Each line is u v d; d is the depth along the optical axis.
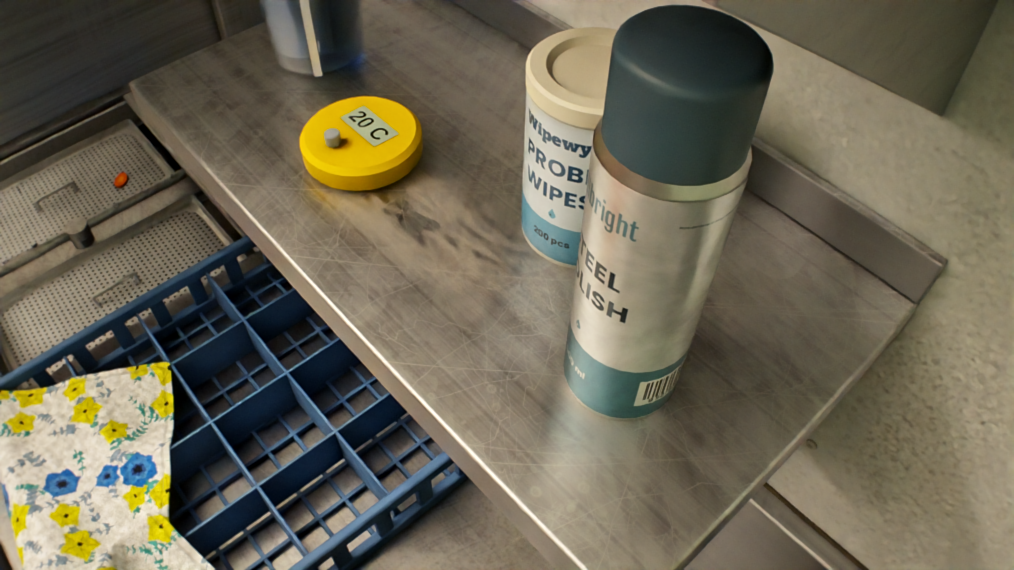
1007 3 0.354
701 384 0.444
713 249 0.324
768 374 0.448
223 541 0.932
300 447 1.037
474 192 0.545
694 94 0.260
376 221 0.526
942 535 0.585
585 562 0.375
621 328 0.362
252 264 1.256
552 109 0.412
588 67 0.432
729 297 0.486
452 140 0.582
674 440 0.420
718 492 0.400
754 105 0.270
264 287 1.225
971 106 0.398
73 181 1.481
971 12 0.326
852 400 0.593
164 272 1.328
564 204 0.459
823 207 0.504
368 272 0.496
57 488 0.895
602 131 0.308
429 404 0.433
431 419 0.434
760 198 0.546
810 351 0.459
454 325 0.470
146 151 1.540
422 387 0.441
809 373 0.449
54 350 1.019
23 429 0.947
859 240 0.494
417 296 0.484
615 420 0.428
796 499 0.720
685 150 0.278
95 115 1.538
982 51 0.378
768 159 0.521
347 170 0.529
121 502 0.896
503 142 0.581
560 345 0.461
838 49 0.229
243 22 0.952
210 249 1.365
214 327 1.172
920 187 0.451
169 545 0.849
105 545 0.860
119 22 0.861
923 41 0.294
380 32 0.679
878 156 0.464
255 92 0.621
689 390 0.441
